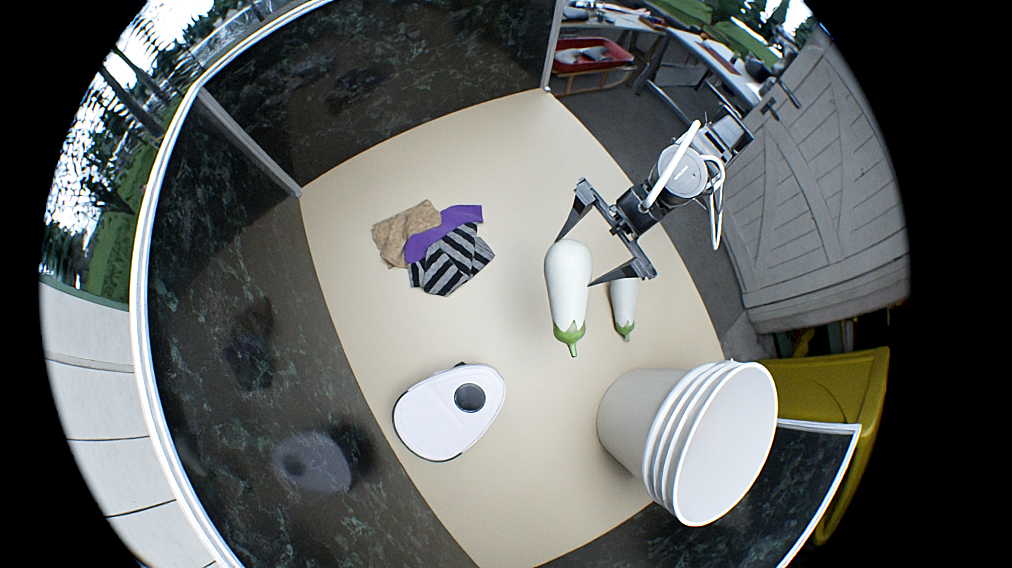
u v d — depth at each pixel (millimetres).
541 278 683
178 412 140
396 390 630
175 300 195
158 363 138
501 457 588
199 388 189
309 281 636
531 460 584
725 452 335
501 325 660
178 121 194
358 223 730
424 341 656
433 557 392
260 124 467
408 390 541
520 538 526
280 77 388
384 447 565
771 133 664
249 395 273
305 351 479
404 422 524
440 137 791
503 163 761
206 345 231
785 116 506
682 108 1750
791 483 165
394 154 781
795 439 258
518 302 671
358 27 380
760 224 1027
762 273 1088
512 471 578
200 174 287
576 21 998
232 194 391
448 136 791
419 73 603
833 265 474
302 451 313
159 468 118
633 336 644
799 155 527
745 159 967
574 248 363
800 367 699
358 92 568
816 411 377
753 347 1257
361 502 355
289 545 163
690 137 157
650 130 1652
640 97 1751
